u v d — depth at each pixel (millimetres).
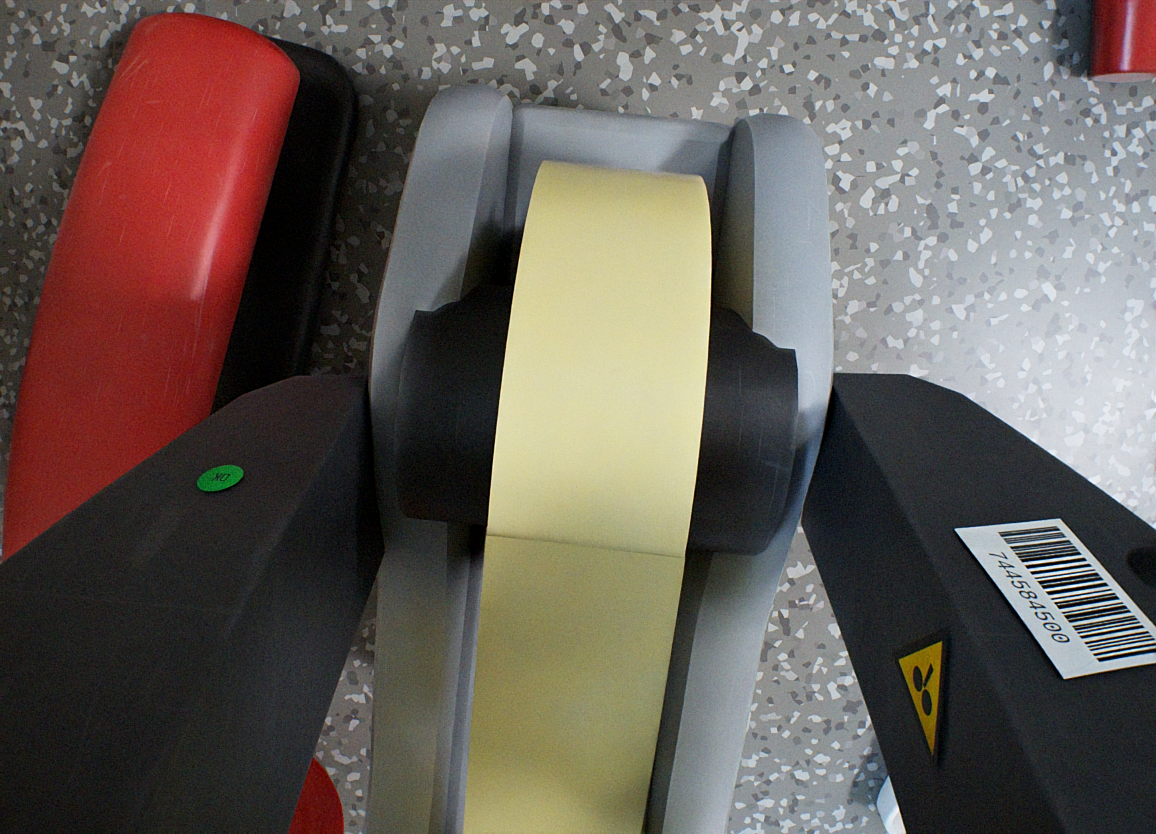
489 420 87
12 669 57
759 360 89
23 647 59
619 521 71
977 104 168
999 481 76
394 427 94
